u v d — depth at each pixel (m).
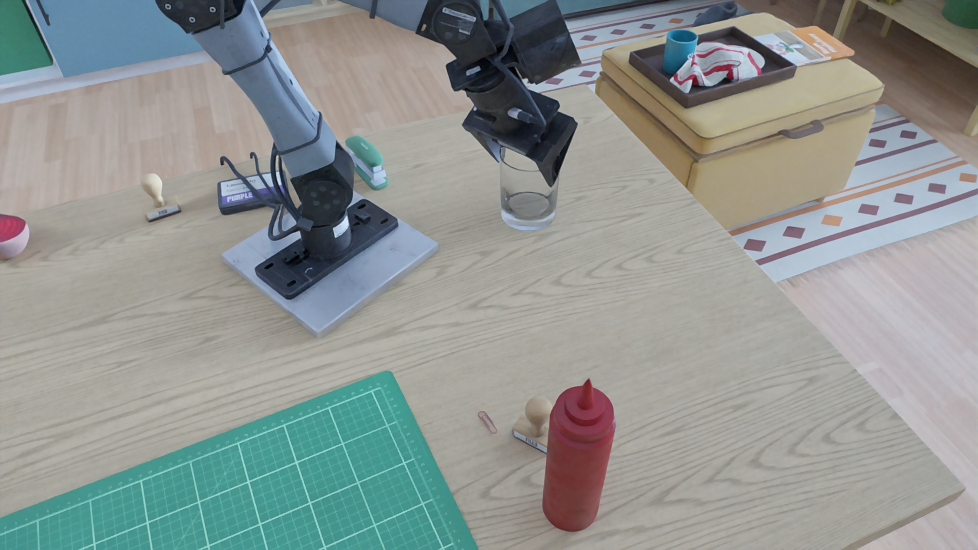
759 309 0.868
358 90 2.663
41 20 2.465
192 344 0.838
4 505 0.691
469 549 0.655
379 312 0.872
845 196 2.177
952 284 1.910
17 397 0.784
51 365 0.816
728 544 0.658
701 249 0.946
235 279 0.915
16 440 0.744
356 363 0.816
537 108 0.760
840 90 1.822
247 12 0.688
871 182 2.227
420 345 0.834
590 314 0.866
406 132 1.151
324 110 2.566
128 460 0.727
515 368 0.808
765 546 0.656
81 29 2.535
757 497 0.691
